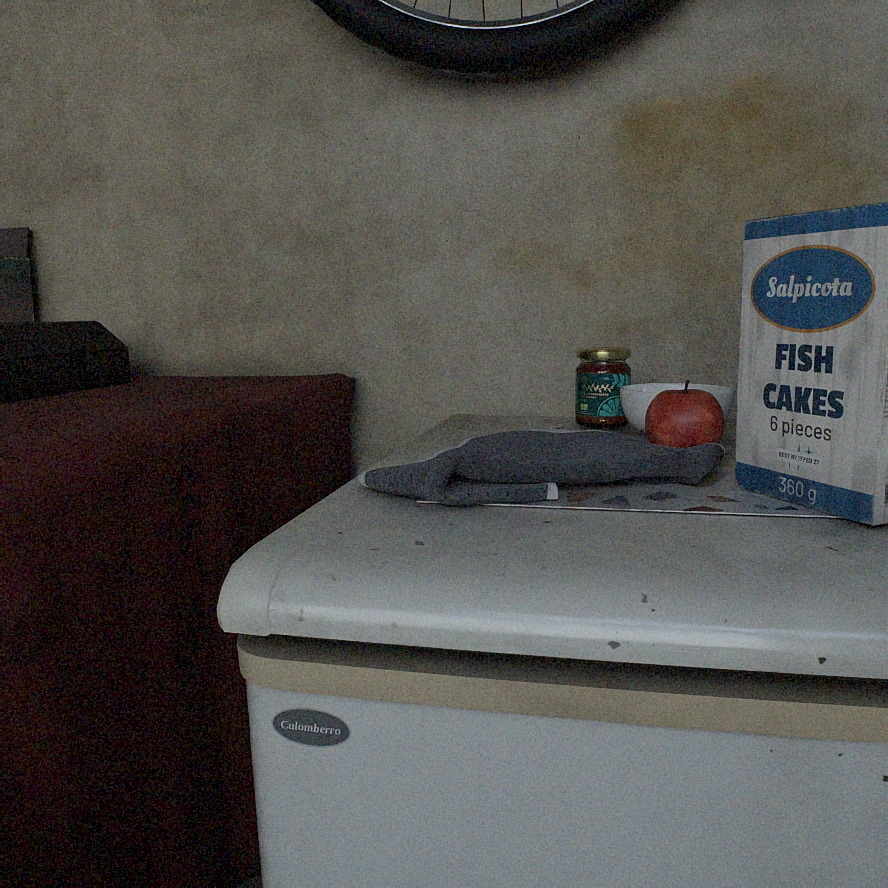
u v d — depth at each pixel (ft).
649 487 1.982
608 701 1.319
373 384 3.925
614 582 1.358
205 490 2.407
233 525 2.563
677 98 3.391
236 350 4.060
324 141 3.772
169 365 4.161
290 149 3.816
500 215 3.648
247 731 2.644
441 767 1.423
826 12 3.198
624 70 3.419
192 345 4.111
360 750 1.455
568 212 3.578
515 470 1.865
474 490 1.860
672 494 1.905
